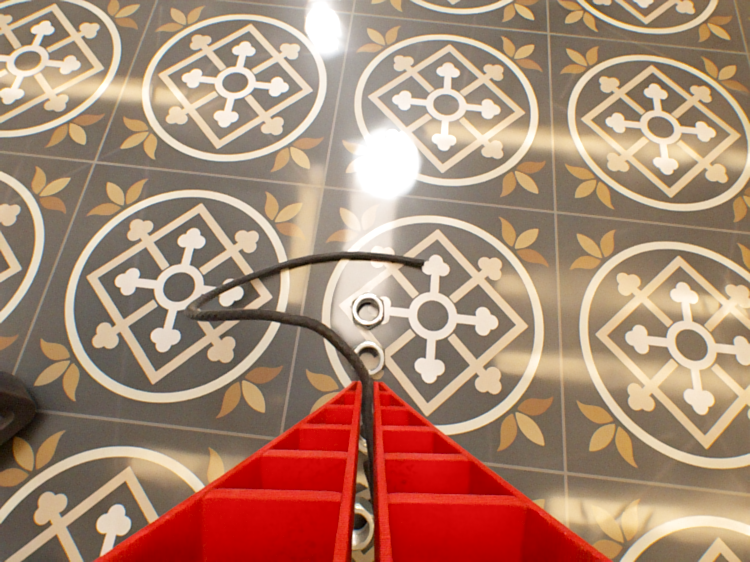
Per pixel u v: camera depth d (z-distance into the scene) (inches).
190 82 8.65
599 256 7.57
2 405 5.68
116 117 8.33
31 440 6.37
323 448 3.29
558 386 6.80
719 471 6.43
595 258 7.55
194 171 7.96
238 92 8.59
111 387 6.64
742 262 7.59
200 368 6.77
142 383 6.67
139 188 7.82
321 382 6.74
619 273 7.47
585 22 9.44
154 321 7.00
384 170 8.06
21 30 9.01
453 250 7.54
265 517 2.19
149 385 6.67
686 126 8.55
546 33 9.31
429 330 7.05
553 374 6.86
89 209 7.65
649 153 8.32
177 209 7.69
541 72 8.94
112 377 6.69
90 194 7.75
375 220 7.71
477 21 9.38
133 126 8.27
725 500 6.30
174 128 8.27
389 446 3.29
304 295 7.21
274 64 8.85
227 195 7.81
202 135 8.23
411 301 7.21
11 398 5.75
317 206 7.77
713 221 7.85
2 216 7.57
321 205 7.78
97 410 6.53
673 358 6.99
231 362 6.81
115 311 7.04
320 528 2.20
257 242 7.51
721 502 6.29
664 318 7.21
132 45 8.94
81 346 6.84
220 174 7.95
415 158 8.16
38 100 8.42
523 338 7.04
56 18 9.14
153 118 8.34
